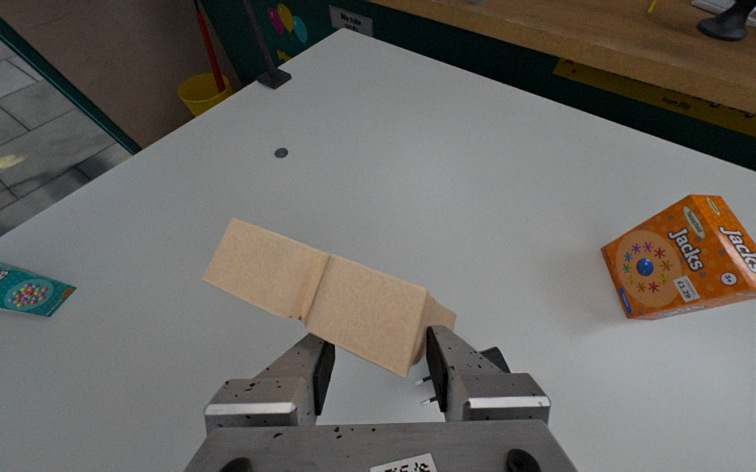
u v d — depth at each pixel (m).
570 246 0.413
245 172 0.488
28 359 0.330
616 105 0.713
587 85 0.717
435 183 0.476
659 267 0.316
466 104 0.593
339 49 0.712
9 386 0.315
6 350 0.335
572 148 0.523
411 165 0.498
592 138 0.538
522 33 0.597
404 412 0.303
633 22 0.596
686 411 0.305
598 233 0.425
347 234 0.422
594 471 0.278
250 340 0.342
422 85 0.629
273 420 0.067
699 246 0.276
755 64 0.509
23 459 0.281
